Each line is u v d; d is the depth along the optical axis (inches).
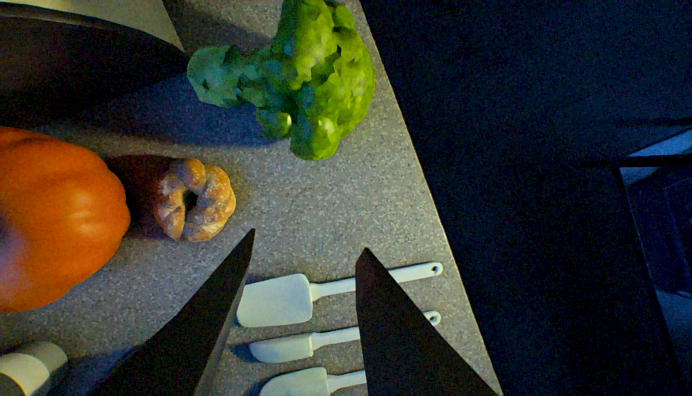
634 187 45.57
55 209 9.15
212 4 12.11
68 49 8.33
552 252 54.52
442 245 14.12
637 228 46.79
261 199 13.08
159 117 12.33
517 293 54.63
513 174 52.29
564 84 51.59
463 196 51.76
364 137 13.26
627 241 55.79
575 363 57.25
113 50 9.08
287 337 13.50
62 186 9.30
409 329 2.89
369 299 3.61
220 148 12.70
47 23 7.23
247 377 13.80
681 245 43.23
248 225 13.13
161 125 12.37
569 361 57.09
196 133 12.54
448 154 50.76
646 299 57.36
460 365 2.68
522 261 54.10
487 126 50.96
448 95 49.77
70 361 12.94
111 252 11.43
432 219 13.94
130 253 12.75
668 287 47.42
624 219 55.28
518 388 56.58
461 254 52.78
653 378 59.19
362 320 3.71
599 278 55.99
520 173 52.40
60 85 9.79
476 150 51.19
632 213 46.49
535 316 55.46
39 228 8.95
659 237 45.39
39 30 7.35
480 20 49.07
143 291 12.96
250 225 13.14
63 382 13.00
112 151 12.28
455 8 48.45
